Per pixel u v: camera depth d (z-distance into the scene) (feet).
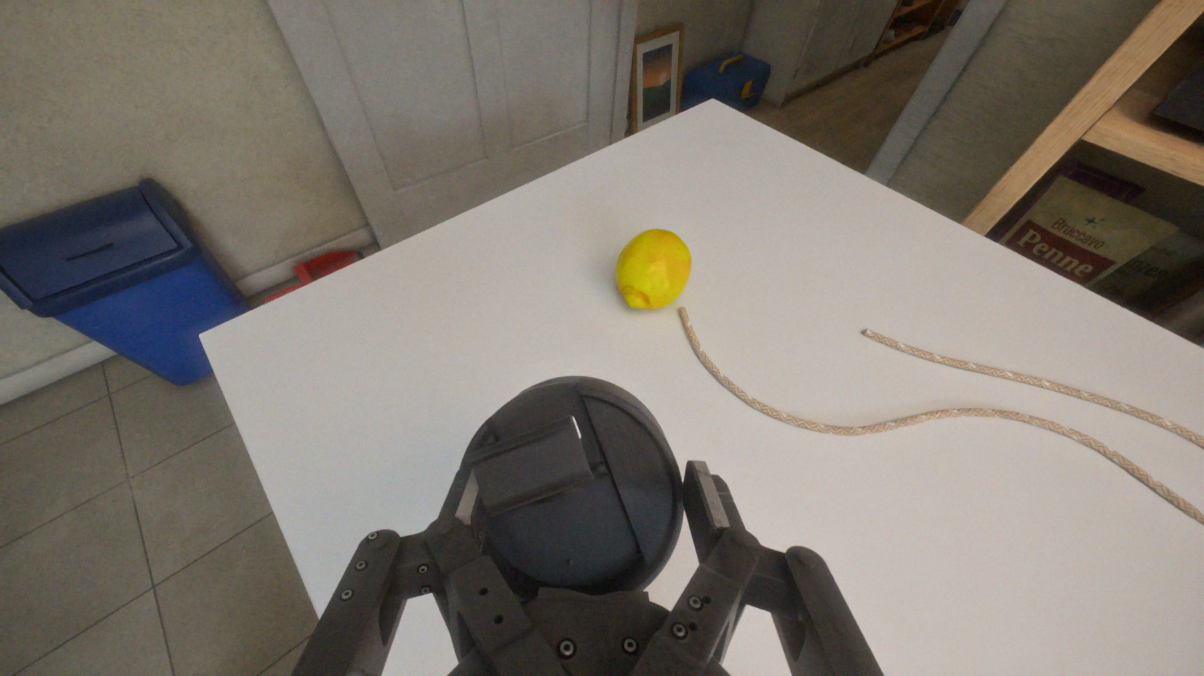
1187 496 1.220
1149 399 1.400
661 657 0.328
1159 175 2.459
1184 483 1.242
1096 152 2.598
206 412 3.940
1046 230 2.558
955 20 10.039
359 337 1.456
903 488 1.211
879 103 7.659
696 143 2.202
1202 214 2.412
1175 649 1.010
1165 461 1.279
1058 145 1.708
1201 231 2.444
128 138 3.382
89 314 3.199
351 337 1.455
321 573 1.052
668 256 1.402
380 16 3.550
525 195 1.920
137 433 3.808
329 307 1.526
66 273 3.023
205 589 3.146
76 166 3.300
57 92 3.015
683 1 5.995
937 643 1.004
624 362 1.427
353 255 5.129
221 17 3.287
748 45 7.312
